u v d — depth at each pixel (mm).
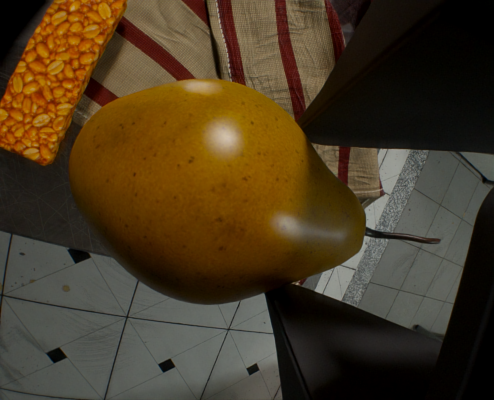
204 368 1389
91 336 1095
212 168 55
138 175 55
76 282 1012
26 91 153
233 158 56
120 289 1095
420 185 1670
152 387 1291
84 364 1113
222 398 1502
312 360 60
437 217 1836
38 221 192
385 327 82
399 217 1671
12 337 951
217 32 202
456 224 1960
